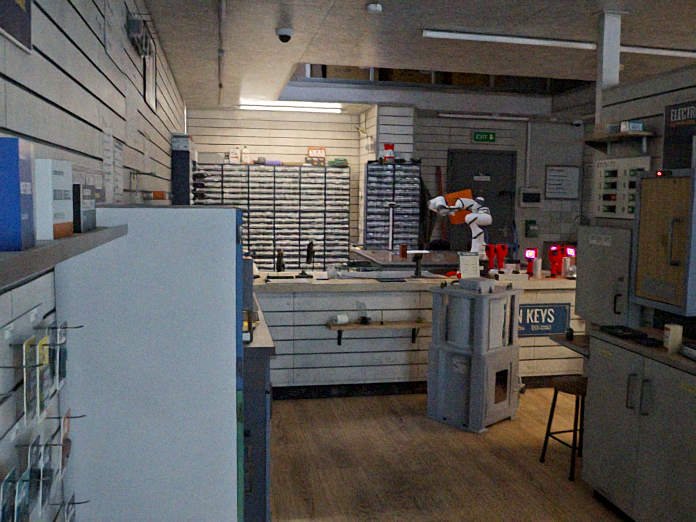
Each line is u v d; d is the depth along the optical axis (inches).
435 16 145.53
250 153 313.14
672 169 106.76
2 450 46.28
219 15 141.42
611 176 135.40
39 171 39.28
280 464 136.24
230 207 73.56
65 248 34.62
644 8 134.75
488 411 157.61
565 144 342.35
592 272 136.85
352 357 182.32
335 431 156.25
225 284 65.54
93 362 63.91
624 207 131.30
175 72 216.32
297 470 133.36
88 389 64.08
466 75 302.62
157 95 167.82
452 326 162.34
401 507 117.79
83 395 64.05
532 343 192.16
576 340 139.87
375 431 156.63
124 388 64.73
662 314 118.34
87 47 78.00
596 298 135.40
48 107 60.24
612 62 139.50
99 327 63.68
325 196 315.61
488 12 141.39
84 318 63.33
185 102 286.42
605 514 115.31
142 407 65.25
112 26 95.02
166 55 189.88
